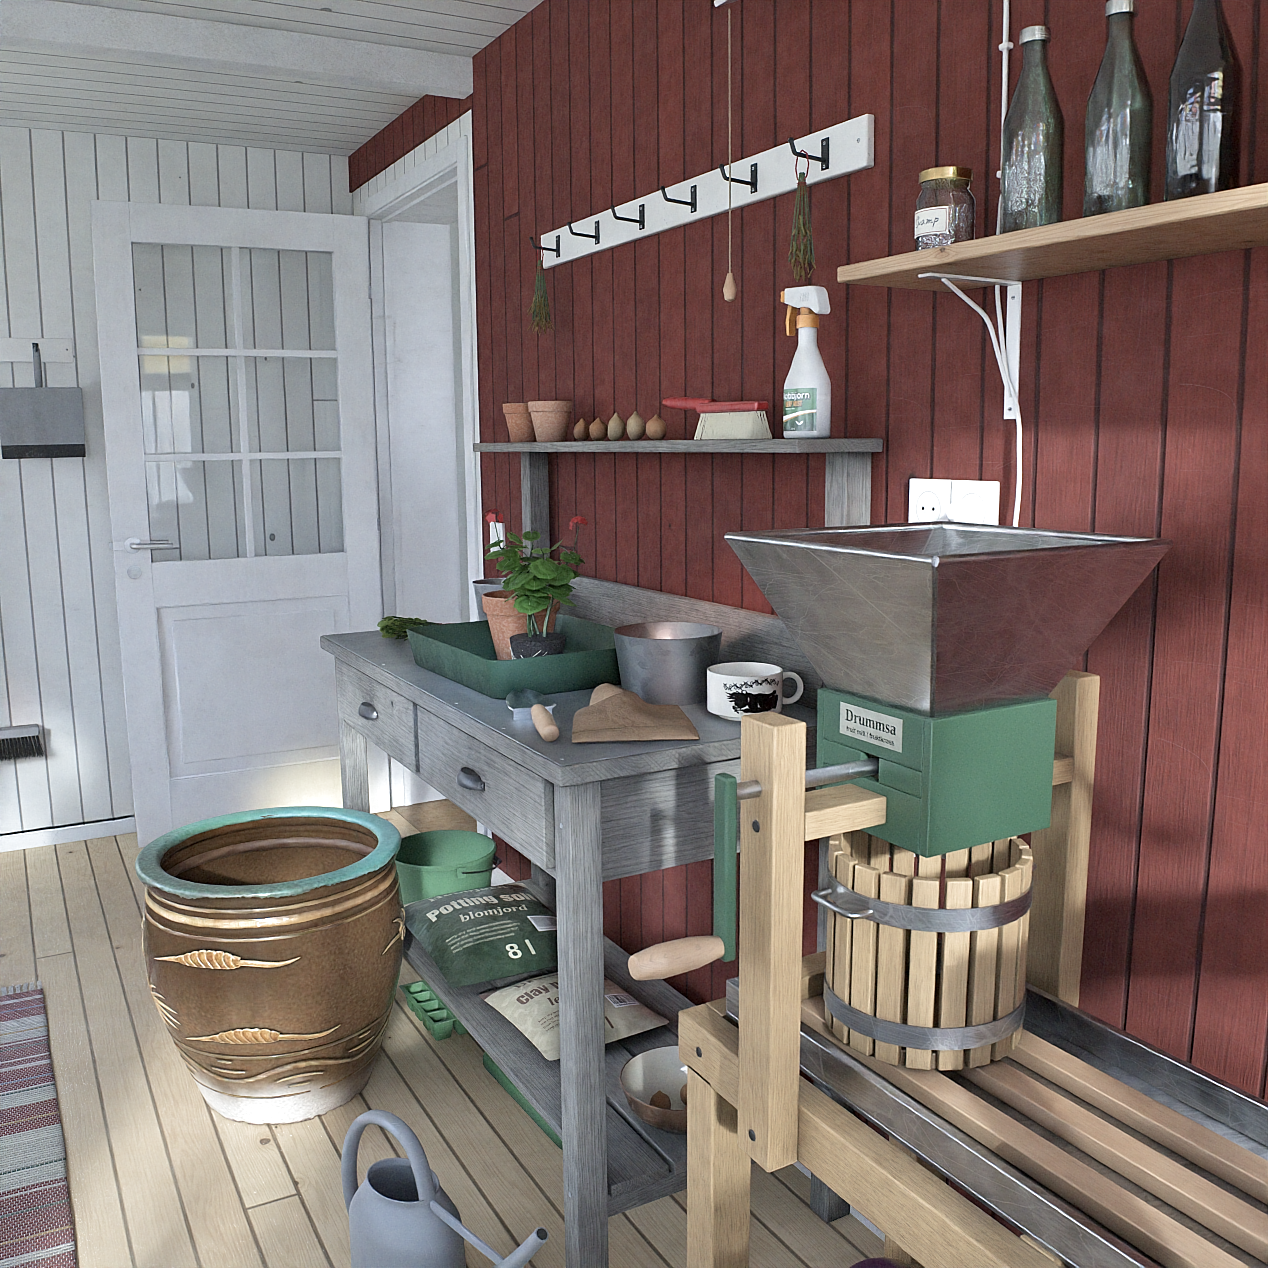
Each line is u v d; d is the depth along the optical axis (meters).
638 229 2.268
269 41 2.706
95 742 3.823
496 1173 2.058
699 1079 1.401
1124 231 1.112
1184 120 1.248
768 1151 1.207
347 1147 1.788
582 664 1.955
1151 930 1.383
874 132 1.683
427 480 4.080
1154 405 1.319
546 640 1.983
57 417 3.543
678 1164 1.733
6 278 3.507
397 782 4.178
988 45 1.479
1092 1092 1.192
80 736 3.797
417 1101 2.292
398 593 4.073
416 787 4.217
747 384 2.022
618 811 1.612
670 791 1.650
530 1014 2.115
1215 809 1.295
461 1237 1.693
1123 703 1.394
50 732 3.749
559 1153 2.117
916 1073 1.229
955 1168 1.078
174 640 3.711
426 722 2.006
